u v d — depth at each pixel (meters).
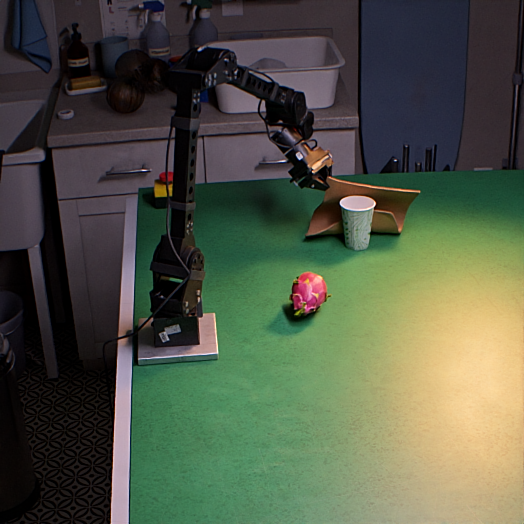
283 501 1.889
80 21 3.588
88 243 3.480
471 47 3.759
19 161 3.263
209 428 2.052
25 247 3.489
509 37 3.741
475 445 1.996
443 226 2.669
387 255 2.555
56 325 4.124
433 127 3.851
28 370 3.894
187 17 3.617
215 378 2.177
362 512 1.863
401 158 3.920
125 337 2.266
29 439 3.580
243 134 3.288
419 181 2.878
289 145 2.486
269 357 2.230
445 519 1.844
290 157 2.501
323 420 2.063
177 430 2.049
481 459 1.965
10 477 3.205
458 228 2.661
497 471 1.938
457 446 1.995
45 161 3.555
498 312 2.351
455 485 1.911
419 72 3.714
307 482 1.926
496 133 3.978
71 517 3.280
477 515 1.850
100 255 3.511
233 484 1.926
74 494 3.361
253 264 2.532
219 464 1.970
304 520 1.851
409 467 1.951
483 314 2.345
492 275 2.477
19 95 3.680
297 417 2.072
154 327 2.208
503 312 2.351
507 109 3.919
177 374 2.191
